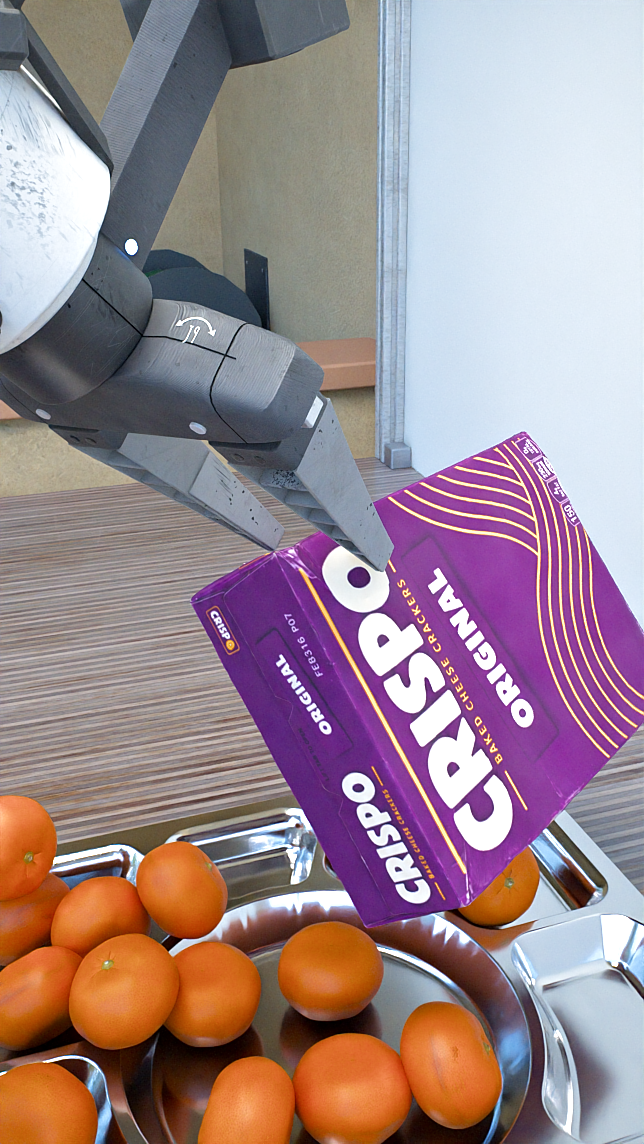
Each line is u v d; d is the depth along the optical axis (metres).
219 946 0.537
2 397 0.401
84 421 0.382
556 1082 0.489
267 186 2.228
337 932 0.545
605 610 0.538
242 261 2.523
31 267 0.286
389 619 0.441
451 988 0.560
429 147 1.197
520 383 1.062
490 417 1.137
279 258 2.211
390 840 0.426
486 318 1.116
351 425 1.631
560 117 0.928
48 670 0.887
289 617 0.423
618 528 0.924
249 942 0.584
